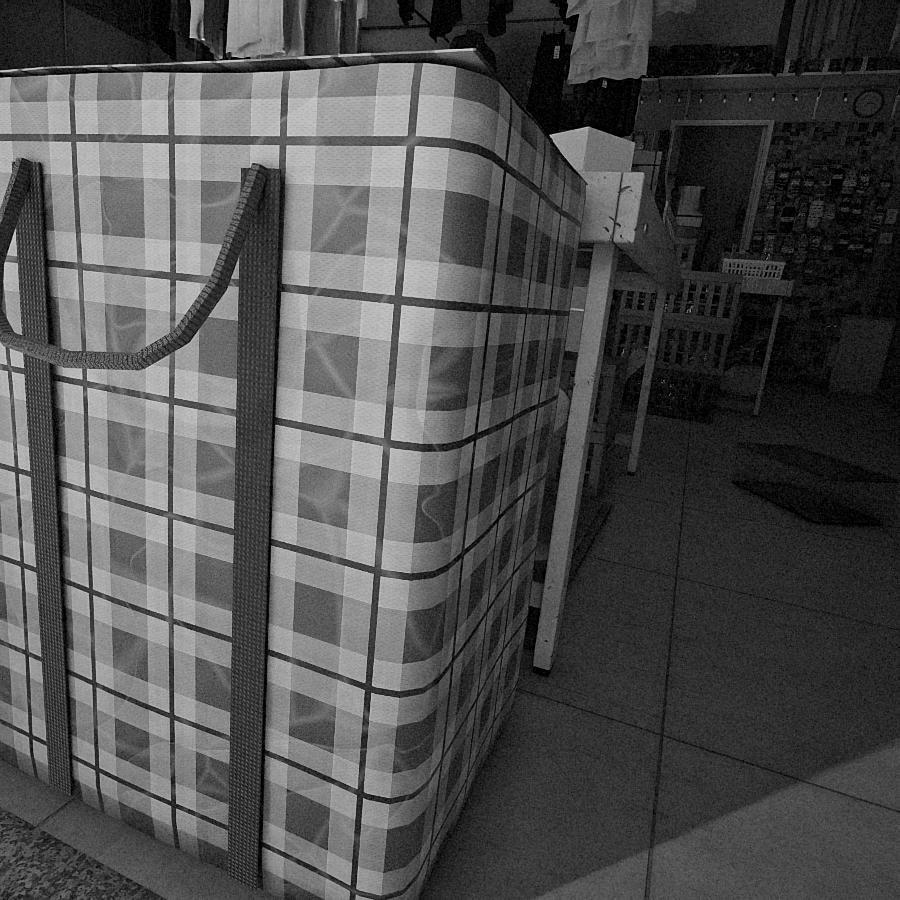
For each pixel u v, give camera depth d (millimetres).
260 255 336
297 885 423
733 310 2630
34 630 478
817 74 4849
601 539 1217
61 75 370
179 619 413
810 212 5187
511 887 474
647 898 476
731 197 6561
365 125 305
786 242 5307
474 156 301
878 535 1416
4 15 5973
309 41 3757
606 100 4258
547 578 718
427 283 309
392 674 361
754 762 637
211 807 439
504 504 464
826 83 4998
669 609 953
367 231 315
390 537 342
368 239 315
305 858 414
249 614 386
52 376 420
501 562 490
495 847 507
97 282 389
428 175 299
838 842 547
